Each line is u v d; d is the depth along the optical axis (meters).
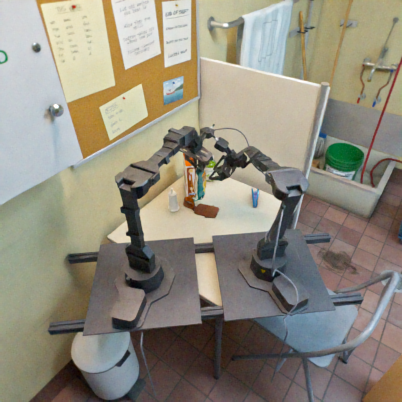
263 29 1.655
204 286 1.205
